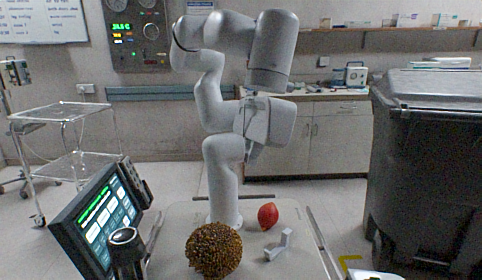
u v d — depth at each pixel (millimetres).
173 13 2643
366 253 1832
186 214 954
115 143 3118
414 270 1694
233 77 2892
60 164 2162
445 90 1386
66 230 557
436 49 2864
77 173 2013
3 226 2152
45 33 2657
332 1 2657
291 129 400
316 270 717
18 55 2732
